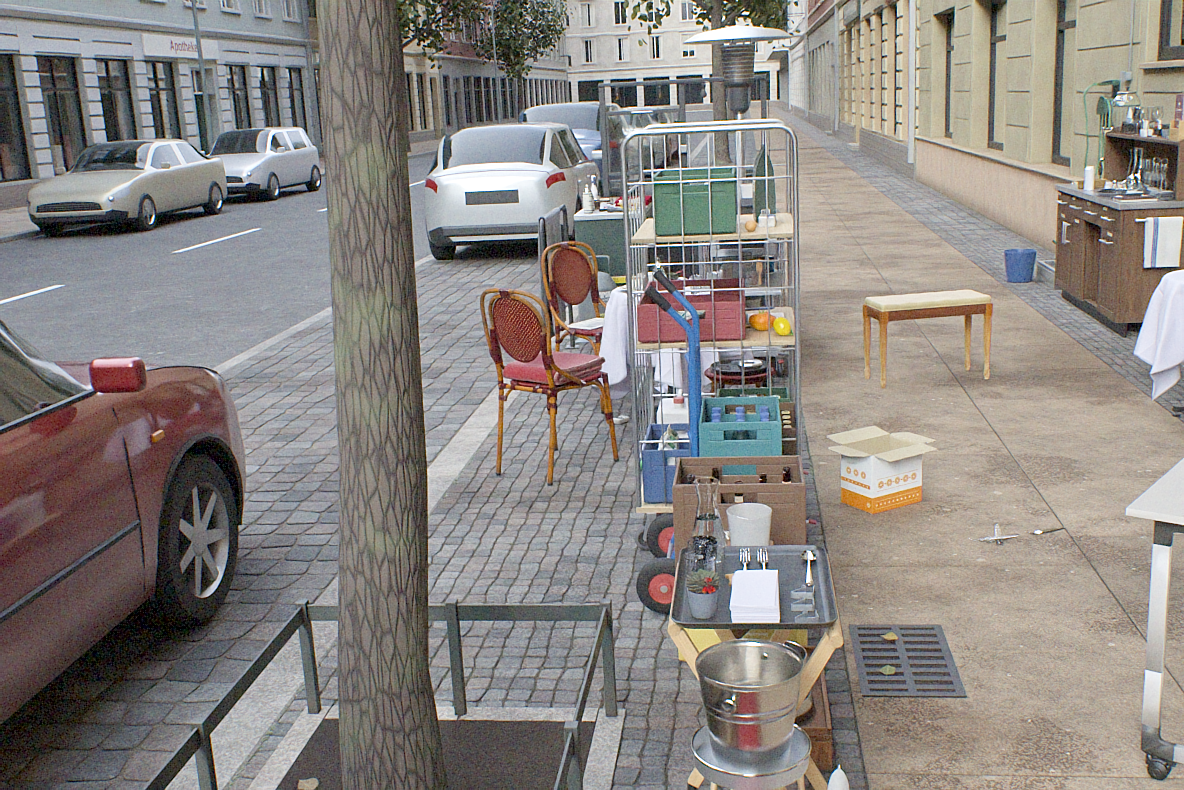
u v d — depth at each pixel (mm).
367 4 2480
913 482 5242
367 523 2719
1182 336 6006
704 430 4168
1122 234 8141
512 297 5616
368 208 2564
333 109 2532
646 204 9799
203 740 2936
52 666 3429
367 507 2711
